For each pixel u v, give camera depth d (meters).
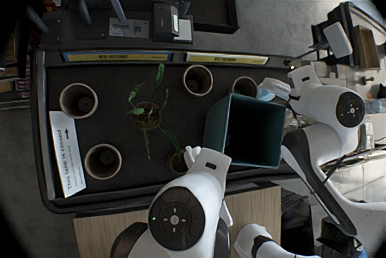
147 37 0.711
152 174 0.722
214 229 0.240
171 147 0.744
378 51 1.238
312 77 0.455
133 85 0.698
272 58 0.879
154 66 0.722
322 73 1.002
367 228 0.298
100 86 0.662
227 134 0.815
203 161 0.357
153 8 0.635
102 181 0.667
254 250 0.755
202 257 0.214
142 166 0.711
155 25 0.635
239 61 0.807
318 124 0.419
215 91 0.801
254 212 0.899
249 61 0.819
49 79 0.607
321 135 0.394
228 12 0.964
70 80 0.630
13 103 1.160
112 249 0.259
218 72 0.804
